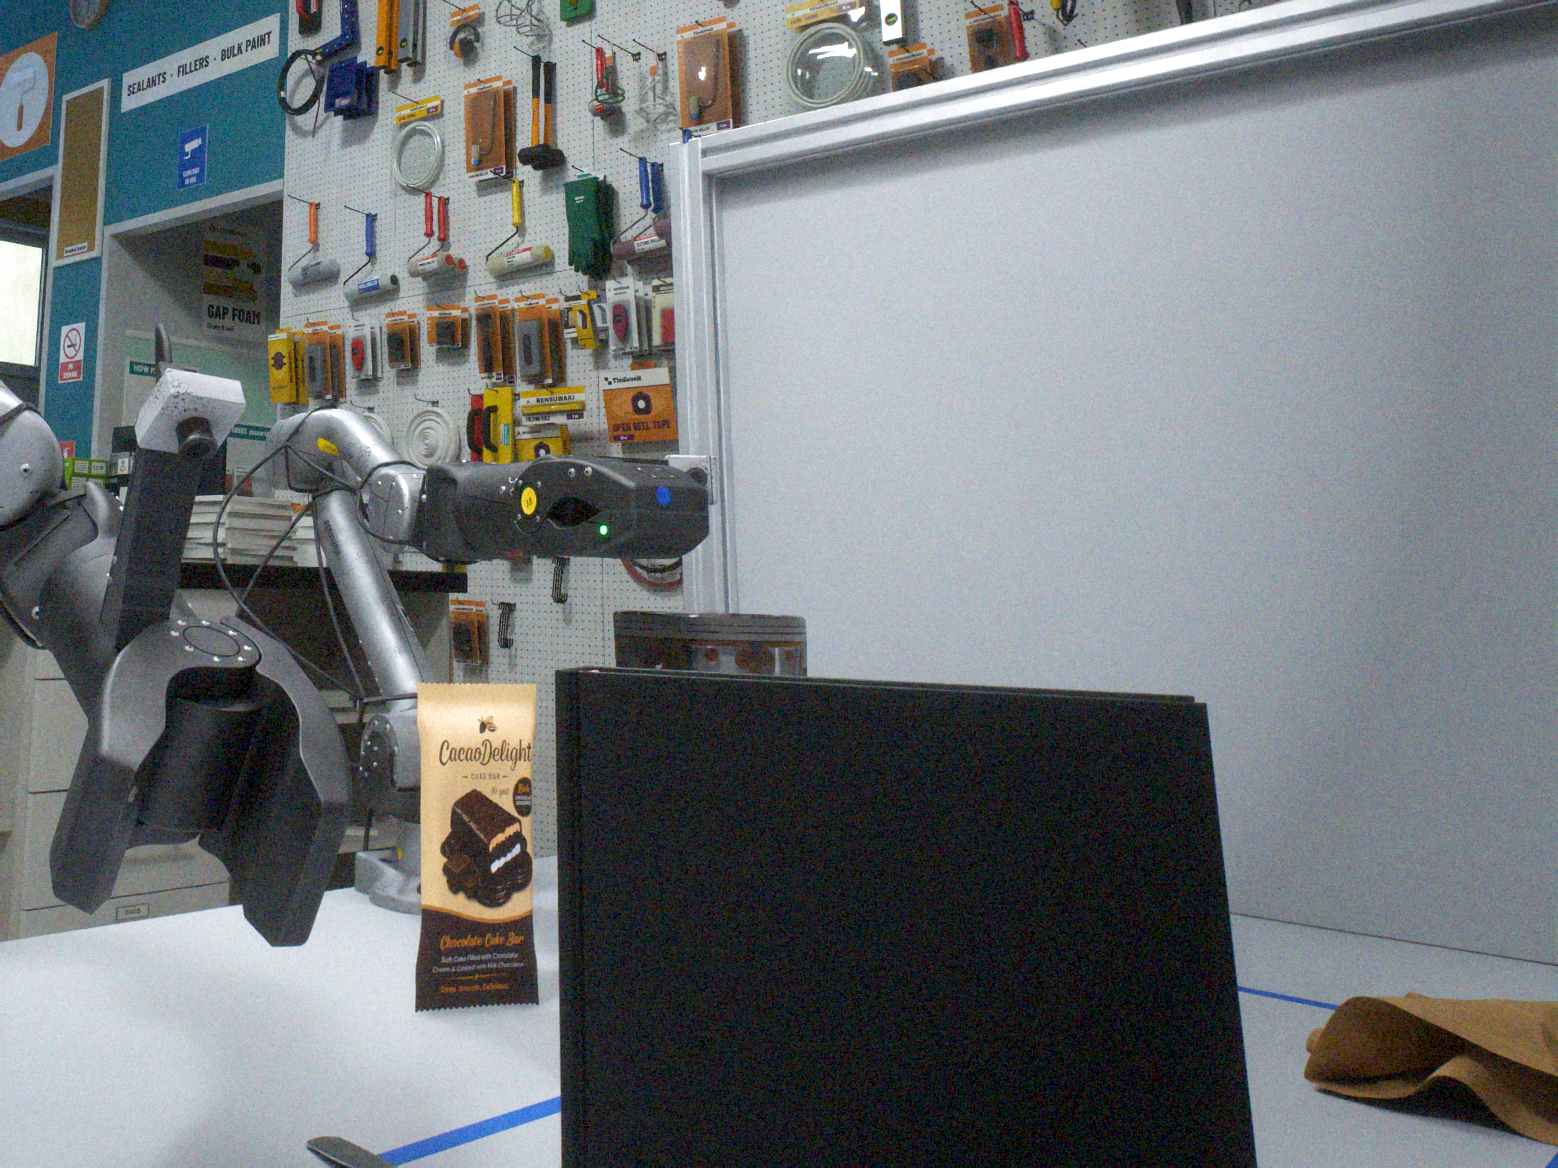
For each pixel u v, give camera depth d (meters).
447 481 1.133
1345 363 1.167
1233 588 1.197
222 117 6.594
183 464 0.636
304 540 3.487
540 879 1.221
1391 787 1.100
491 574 5.021
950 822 0.372
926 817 0.374
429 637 3.688
